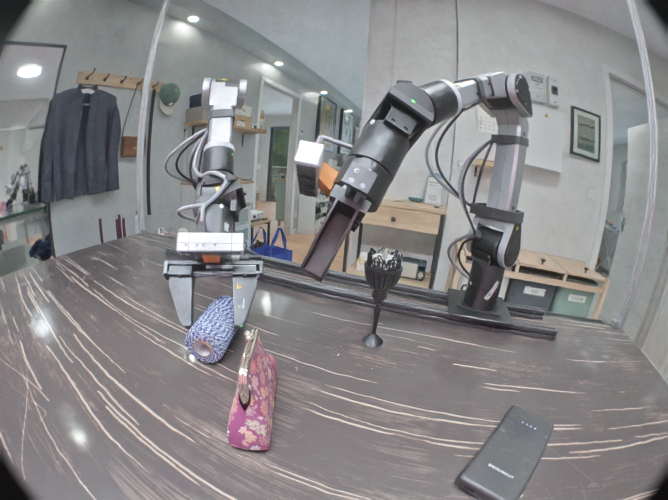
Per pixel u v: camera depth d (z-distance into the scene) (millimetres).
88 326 337
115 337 335
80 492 98
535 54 1197
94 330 333
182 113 1969
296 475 199
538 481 165
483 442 233
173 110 1811
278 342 405
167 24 1451
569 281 1192
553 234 1458
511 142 416
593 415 228
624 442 160
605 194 1245
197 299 499
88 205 1361
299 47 2729
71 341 288
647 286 1344
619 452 150
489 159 1504
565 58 1116
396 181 1760
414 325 485
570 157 1303
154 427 212
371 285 391
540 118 1243
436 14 1362
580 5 821
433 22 1389
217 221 401
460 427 259
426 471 206
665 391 200
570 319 505
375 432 257
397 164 298
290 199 4146
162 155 1900
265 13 1888
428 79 1522
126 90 1390
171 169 2026
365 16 1932
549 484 156
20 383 163
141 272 580
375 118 326
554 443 207
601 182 1249
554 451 196
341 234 287
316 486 189
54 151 937
